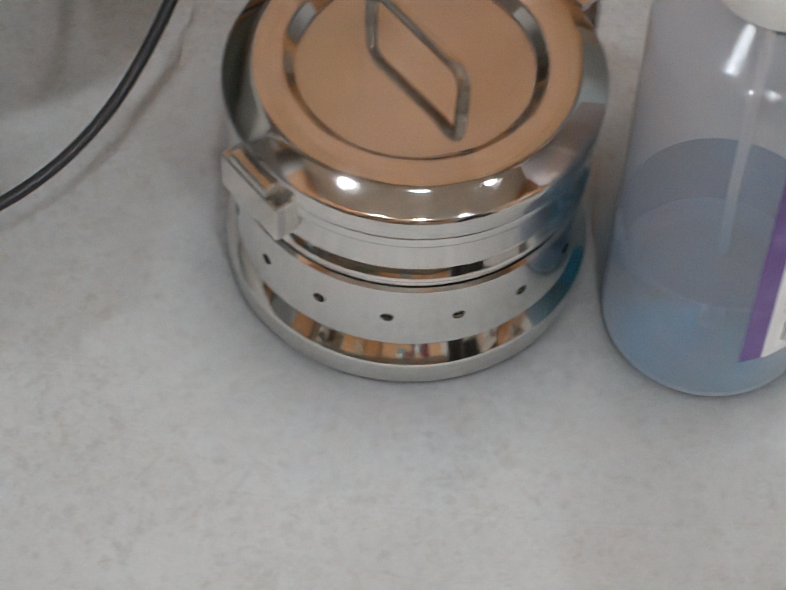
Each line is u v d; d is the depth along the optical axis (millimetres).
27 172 765
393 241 663
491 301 698
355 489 697
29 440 703
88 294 736
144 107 784
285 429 709
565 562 684
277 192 668
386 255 673
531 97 680
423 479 700
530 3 698
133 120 780
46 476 695
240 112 673
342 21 695
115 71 793
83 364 720
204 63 797
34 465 697
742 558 687
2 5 810
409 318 695
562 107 673
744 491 701
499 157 661
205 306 735
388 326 699
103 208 757
